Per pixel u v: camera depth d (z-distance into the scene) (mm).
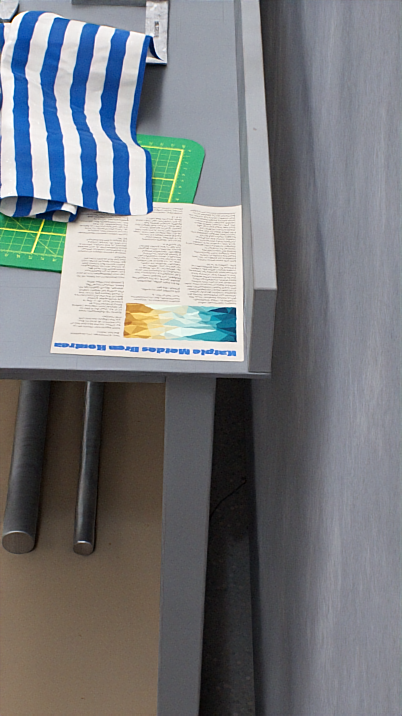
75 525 2133
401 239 952
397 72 985
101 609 2052
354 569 1138
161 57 1693
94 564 2109
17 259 1428
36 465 2193
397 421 951
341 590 1214
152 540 2144
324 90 1437
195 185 1523
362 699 1078
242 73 1549
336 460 1269
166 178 1530
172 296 1399
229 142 1585
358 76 1185
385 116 1034
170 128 1601
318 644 1372
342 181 1274
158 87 1658
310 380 1503
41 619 2036
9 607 2049
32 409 2269
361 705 1082
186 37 1737
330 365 1330
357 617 1115
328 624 1298
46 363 1328
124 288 1404
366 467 1086
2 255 1432
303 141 1642
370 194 1100
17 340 1349
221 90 1657
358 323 1149
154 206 1494
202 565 1513
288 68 1867
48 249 1440
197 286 1410
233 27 1756
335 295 1305
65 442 2280
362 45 1165
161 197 1506
